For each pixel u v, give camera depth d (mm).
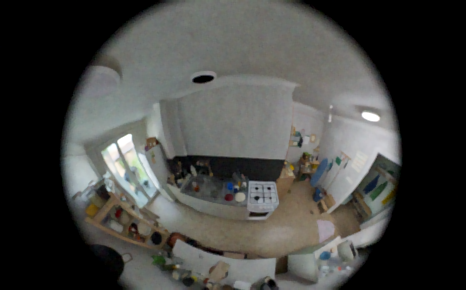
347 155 535
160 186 1481
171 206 1685
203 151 1439
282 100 805
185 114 1147
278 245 772
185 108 1093
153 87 382
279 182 1527
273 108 901
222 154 1398
